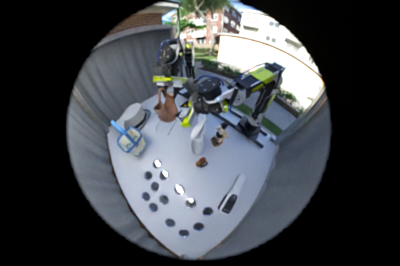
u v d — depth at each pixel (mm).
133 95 666
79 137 181
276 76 193
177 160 458
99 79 319
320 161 89
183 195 345
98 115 449
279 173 303
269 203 215
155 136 547
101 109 450
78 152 141
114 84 455
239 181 338
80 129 209
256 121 448
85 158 179
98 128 431
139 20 703
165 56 204
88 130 293
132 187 331
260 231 118
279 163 381
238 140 542
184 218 268
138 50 426
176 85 311
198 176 409
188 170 427
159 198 317
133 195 303
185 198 336
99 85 342
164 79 295
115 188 272
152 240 148
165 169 422
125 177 357
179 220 259
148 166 422
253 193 333
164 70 222
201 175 412
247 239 119
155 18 911
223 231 217
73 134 137
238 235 170
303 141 236
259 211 219
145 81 691
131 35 284
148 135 549
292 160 270
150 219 238
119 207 197
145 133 558
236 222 243
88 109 315
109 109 534
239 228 210
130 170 390
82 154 165
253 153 482
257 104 394
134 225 170
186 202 319
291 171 225
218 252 113
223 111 280
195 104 288
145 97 795
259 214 203
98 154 315
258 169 416
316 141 149
